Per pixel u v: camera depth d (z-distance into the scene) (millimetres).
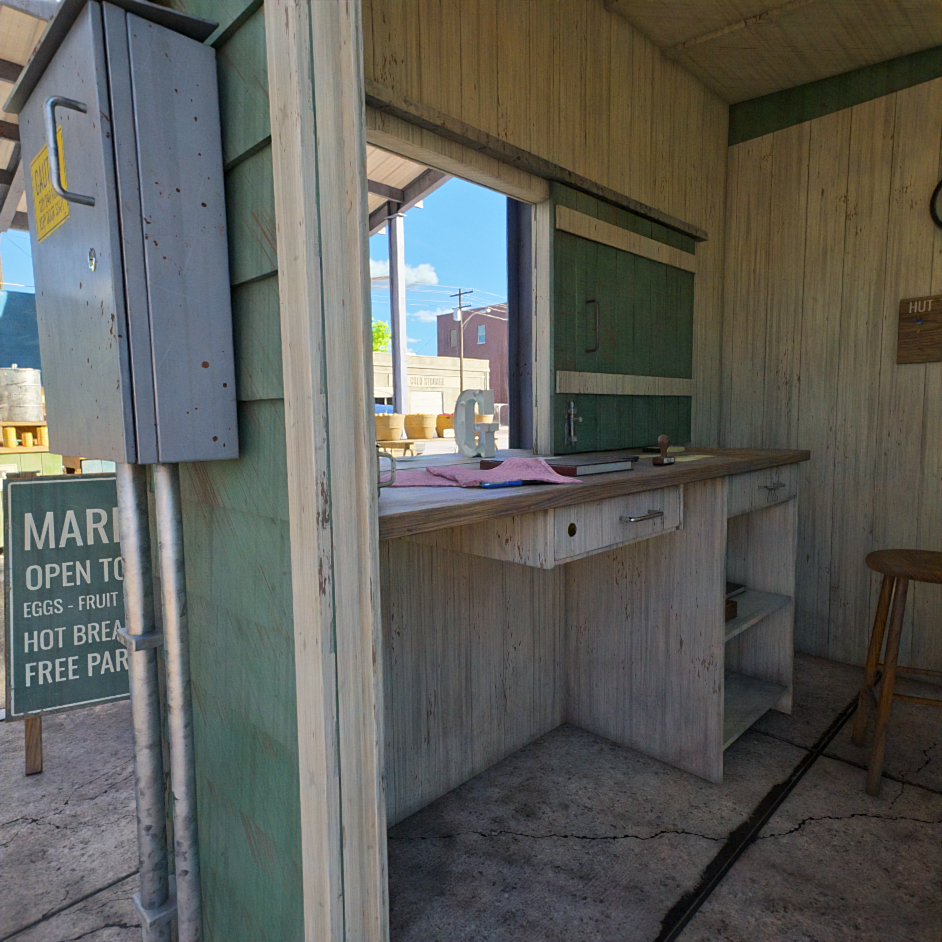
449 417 8544
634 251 2229
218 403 790
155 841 1011
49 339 911
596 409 2137
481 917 1326
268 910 879
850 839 1555
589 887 1404
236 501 853
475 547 1283
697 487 1749
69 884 1451
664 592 1845
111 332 716
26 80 839
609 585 1978
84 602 2012
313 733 733
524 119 1828
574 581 2073
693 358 2678
